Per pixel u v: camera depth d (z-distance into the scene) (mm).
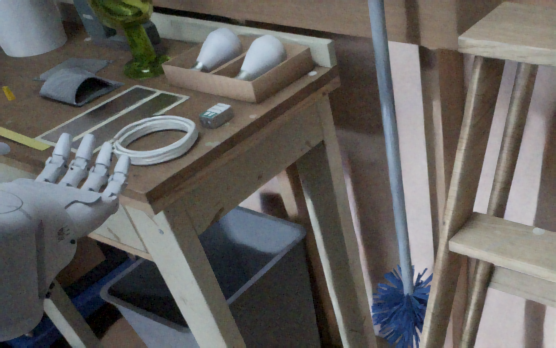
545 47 689
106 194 584
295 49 1000
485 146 846
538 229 861
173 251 899
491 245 842
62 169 598
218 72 955
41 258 452
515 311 1374
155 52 1086
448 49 898
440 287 904
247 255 1513
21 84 1044
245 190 962
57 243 473
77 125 910
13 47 1124
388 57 868
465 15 849
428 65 954
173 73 973
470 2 833
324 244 1314
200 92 971
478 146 822
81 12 1107
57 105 972
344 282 1375
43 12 1111
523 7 785
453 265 914
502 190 897
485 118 807
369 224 1421
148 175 796
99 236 1000
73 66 1082
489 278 1010
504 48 709
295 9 985
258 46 946
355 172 1325
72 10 1235
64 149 603
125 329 1884
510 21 753
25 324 434
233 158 880
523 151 1075
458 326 1425
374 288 1588
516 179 1124
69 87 955
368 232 1443
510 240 847
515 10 780
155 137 871
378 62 868
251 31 1039
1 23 1087
